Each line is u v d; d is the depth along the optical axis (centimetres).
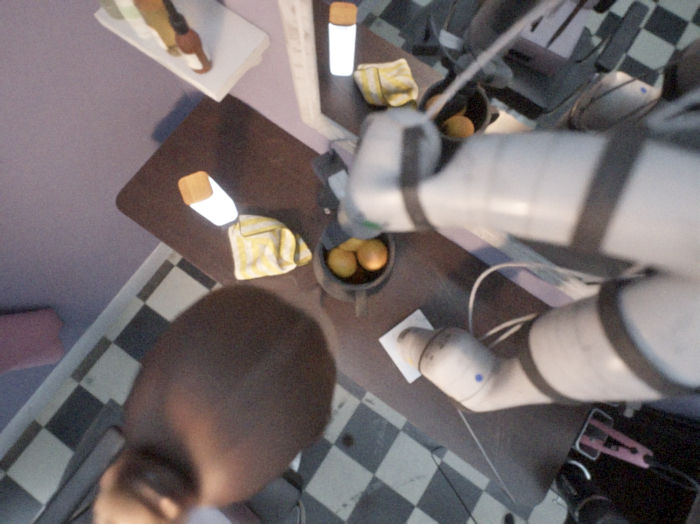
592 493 64.8
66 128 84.8
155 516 18.4
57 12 69.3
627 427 98.0
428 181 21.7
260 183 82.5
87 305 132.5
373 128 25.8
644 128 16.9
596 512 61.4
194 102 115.1
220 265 78.2
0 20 62.6
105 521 19.3
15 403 130.2
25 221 90.0
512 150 19.2
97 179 101.8
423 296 78.3
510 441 72.7
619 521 59.9
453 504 143.2
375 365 74.9
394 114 25.0
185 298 156.5
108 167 102.6
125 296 149.1
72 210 100.6
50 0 67.2
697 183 14.2
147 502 18.6
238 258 78.2
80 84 81.5
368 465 145.1
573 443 75.9
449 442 72.3
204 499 21.2
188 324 22.6
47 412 145.2
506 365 42.2
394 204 23.3
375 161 24.4
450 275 79.5
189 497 20.9
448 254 80.5
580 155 17.2
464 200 21.0
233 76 52.6
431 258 80.2
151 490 18.5
